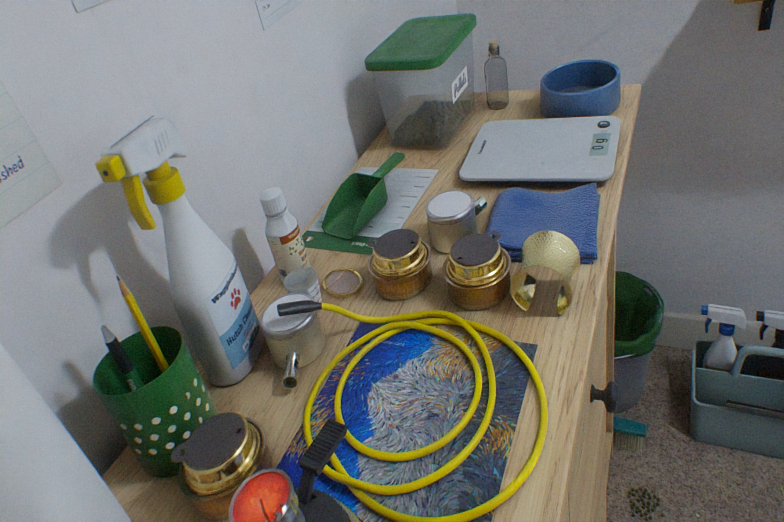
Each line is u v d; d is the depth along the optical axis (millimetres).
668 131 1407
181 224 565
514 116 1008
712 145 1387
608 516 1370
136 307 520
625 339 1648
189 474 506
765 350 1372
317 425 575
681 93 1353
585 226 701
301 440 565
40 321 539
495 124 957
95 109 574
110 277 599
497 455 509
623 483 1423
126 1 599
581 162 813
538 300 647
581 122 901
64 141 548
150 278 644
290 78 849
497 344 609
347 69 992
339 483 520
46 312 543
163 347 585
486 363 584
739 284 1546
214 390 642
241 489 399
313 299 648
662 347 1712
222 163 732
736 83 1302
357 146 1039
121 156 496
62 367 561
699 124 1373
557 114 944
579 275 665
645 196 1513
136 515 540
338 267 772
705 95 1337
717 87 1320
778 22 1220
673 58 1321
